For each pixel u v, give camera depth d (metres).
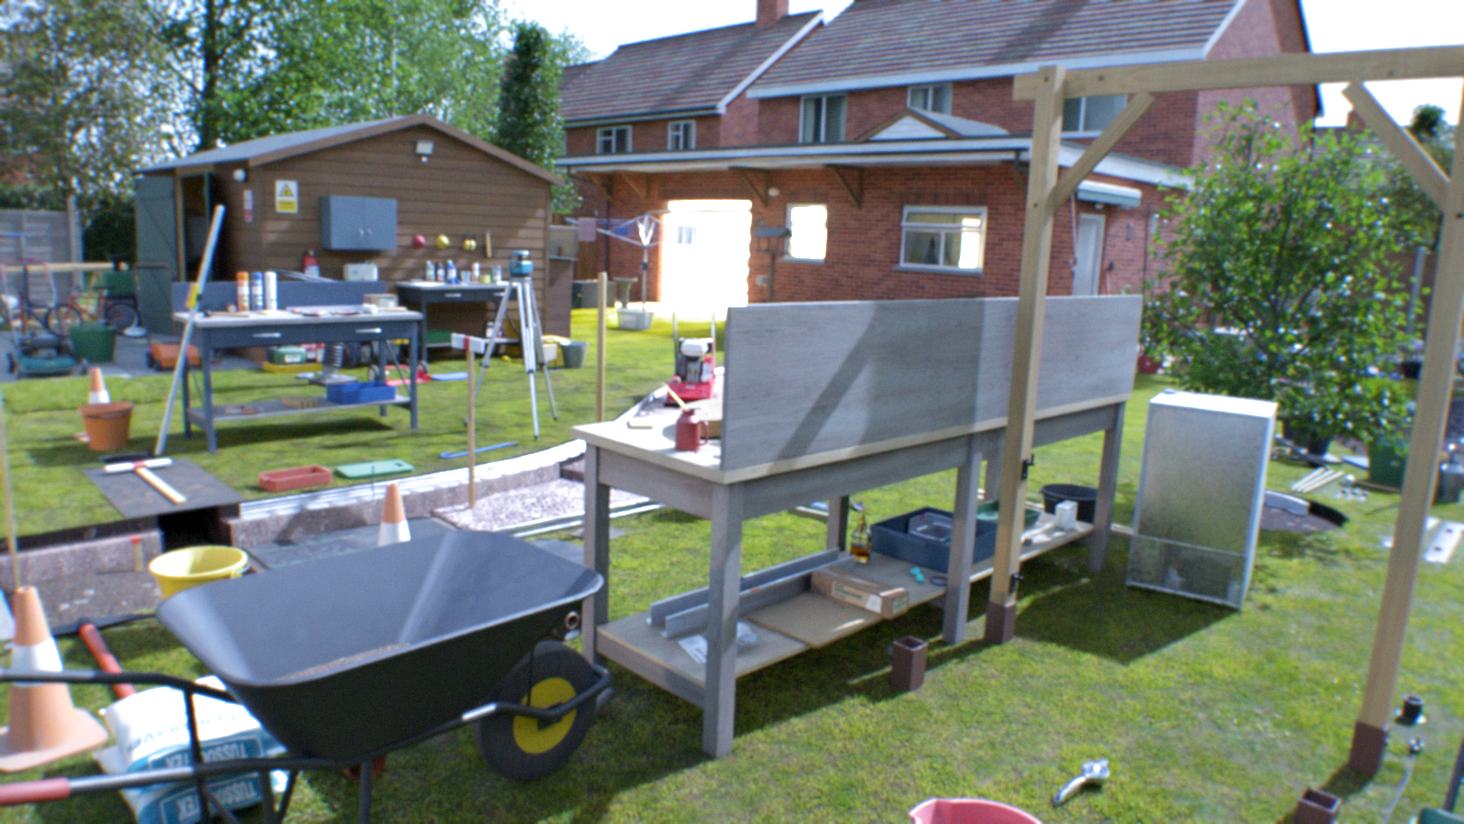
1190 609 4.038
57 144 14.982
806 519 5.124
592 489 3.043
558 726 2.605
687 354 8.613
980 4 22.327
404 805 2.425
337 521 5.239
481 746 2.452
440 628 2.479
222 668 2.125
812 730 2.919
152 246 11.668
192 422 6.228
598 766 2.643
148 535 4.592
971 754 2.815
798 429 2.739
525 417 7.529
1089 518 4.800
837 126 23.805
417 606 2.514
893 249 15.849
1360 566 4.685
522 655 2.222
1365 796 2.624
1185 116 16.996
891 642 3.586
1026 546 4.147
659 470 2.813
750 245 18.180
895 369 3.023
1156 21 17.878
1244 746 2.893
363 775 2.047
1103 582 4.338
